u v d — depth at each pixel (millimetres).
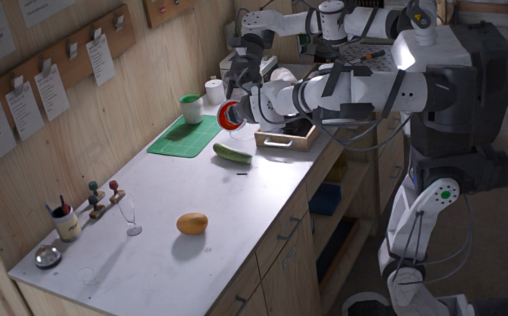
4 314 1930
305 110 1329
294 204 1882
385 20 1695
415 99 1249
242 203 1781
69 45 1745
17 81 1559
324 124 1304
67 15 1748
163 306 1447
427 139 1501
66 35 1756
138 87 2104
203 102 2431
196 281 1511
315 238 2295
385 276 1809
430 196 1617
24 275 1623
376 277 2668
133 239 1704
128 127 2082
